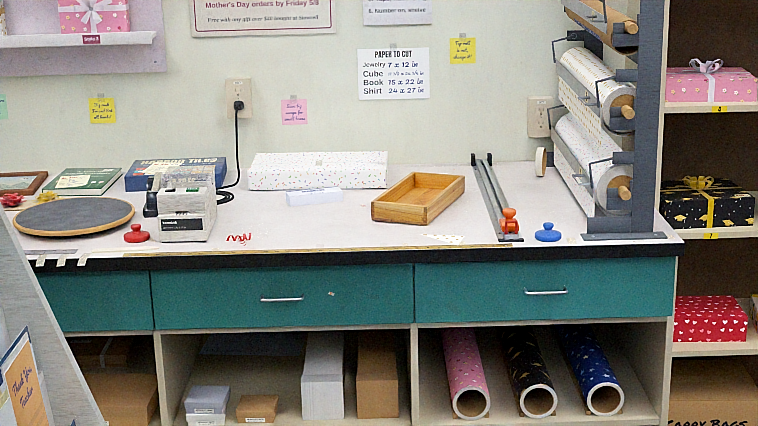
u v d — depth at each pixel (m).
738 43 3.259
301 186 3.102
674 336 3.182
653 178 2.633
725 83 2.949
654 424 2.817
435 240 2.668
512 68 3.285
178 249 2.648
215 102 3.306
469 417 2.829
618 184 2.656
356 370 3.131
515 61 3.279
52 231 2.707
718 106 2.916
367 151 3.268
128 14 3.202
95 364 3.185
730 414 3.221
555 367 3.117
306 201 2.973
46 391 1.468
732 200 3.043
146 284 2.657
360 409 2.844
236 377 3.105
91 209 2.879
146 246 2.661
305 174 3.092
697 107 2.922
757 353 3.133
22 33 3.227
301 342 3.324
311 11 3.223
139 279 2.653
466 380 2.838
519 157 3.365
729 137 3.343
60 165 3.358
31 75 3.265
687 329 3.174
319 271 2.651
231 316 2.683
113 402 2.843
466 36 3.256
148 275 2.650
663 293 2.677
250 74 3.282
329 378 2.841
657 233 2.662
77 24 3.175
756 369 3.570
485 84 3.298
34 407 1.401
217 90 3.295
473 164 3.313
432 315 2.688
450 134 3.342
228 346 3.308
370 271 2.653
